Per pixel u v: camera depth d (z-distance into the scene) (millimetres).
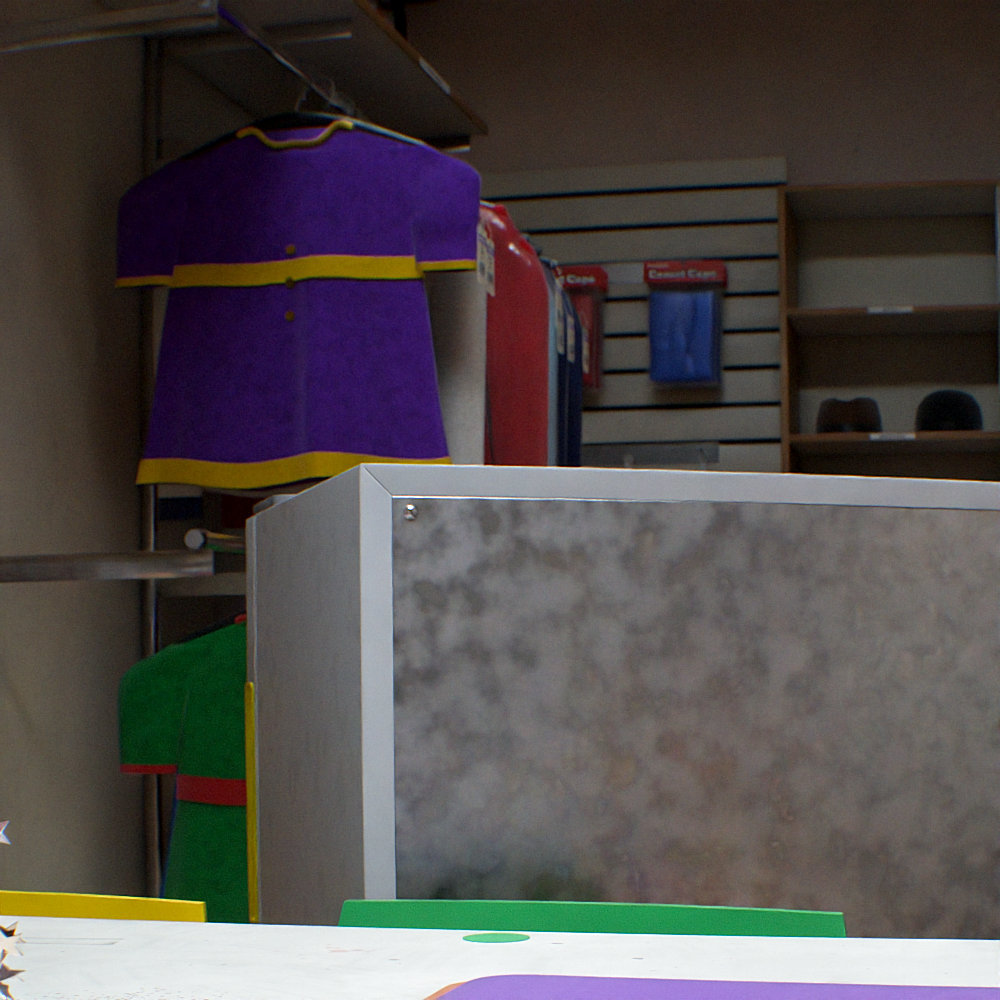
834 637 1270
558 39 5151
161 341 2914
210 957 854
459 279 2906
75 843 2987
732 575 1246
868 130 4986
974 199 4760
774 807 1262
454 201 2802
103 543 3077
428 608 1185
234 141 2881
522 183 5173
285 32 3124
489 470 1193
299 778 1381
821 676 1268
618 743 1227
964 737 1303
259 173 2863
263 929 945
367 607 1173
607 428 5159
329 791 1276
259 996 753
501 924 1104
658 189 5108
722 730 1248
